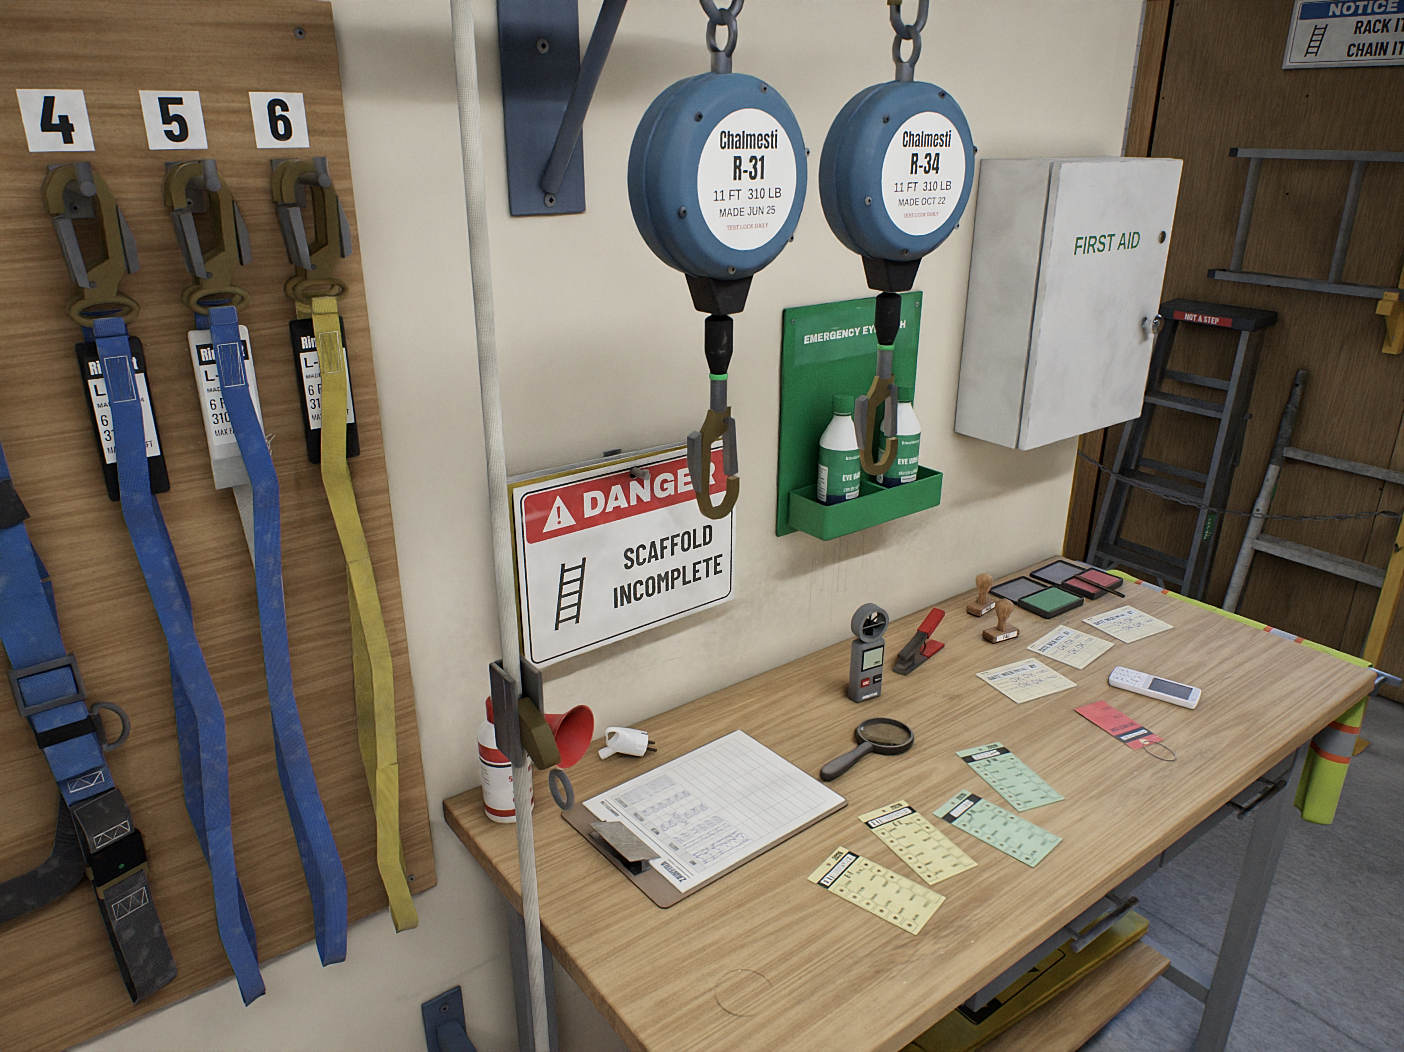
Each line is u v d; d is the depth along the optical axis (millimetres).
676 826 1290
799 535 1625
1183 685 1605
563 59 1133
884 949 1103
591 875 1212
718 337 883
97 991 1118
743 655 1630
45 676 937
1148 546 3842
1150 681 1617
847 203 925
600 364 1296
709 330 884
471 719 1341
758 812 1316
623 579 1356
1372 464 3152
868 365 1591
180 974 1174
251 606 1094
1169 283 3545
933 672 1667
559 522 1261
